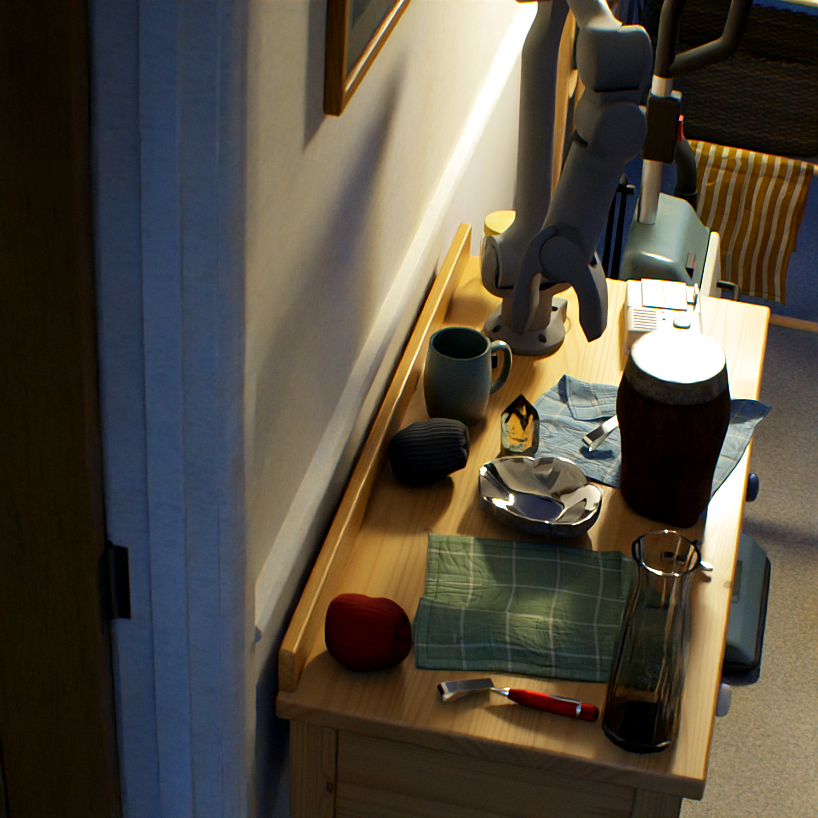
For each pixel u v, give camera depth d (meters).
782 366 4.088
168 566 1.691
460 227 2.619
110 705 1.785
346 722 1.929
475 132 2.671
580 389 2.403
